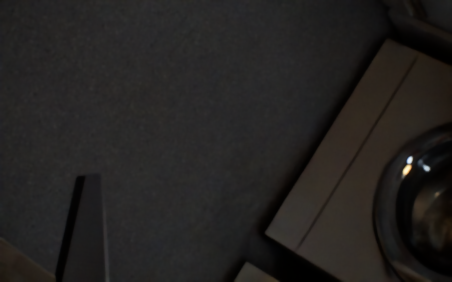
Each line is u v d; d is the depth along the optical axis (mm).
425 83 2614
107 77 1907
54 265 2034
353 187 2592
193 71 2113
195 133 2221
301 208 2627
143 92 2012
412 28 2669
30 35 1704
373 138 2616
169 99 2091
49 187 1916
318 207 2611
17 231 1900
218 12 2090
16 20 1664
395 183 2506
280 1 2253
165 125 2120
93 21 1809
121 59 1915
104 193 2059
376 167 2587
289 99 2476
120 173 2071
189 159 2248
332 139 2660
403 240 2456
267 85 2367
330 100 2645
